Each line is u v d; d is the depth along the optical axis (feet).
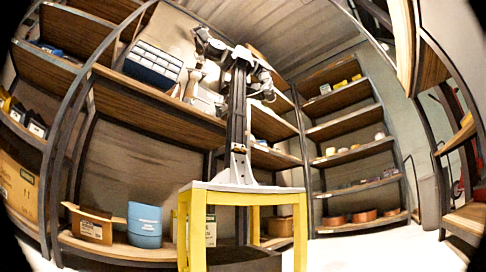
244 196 1.225
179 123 2.931
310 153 7.101
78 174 1.670
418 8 0.518
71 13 0.914
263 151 4.293
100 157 2.265
